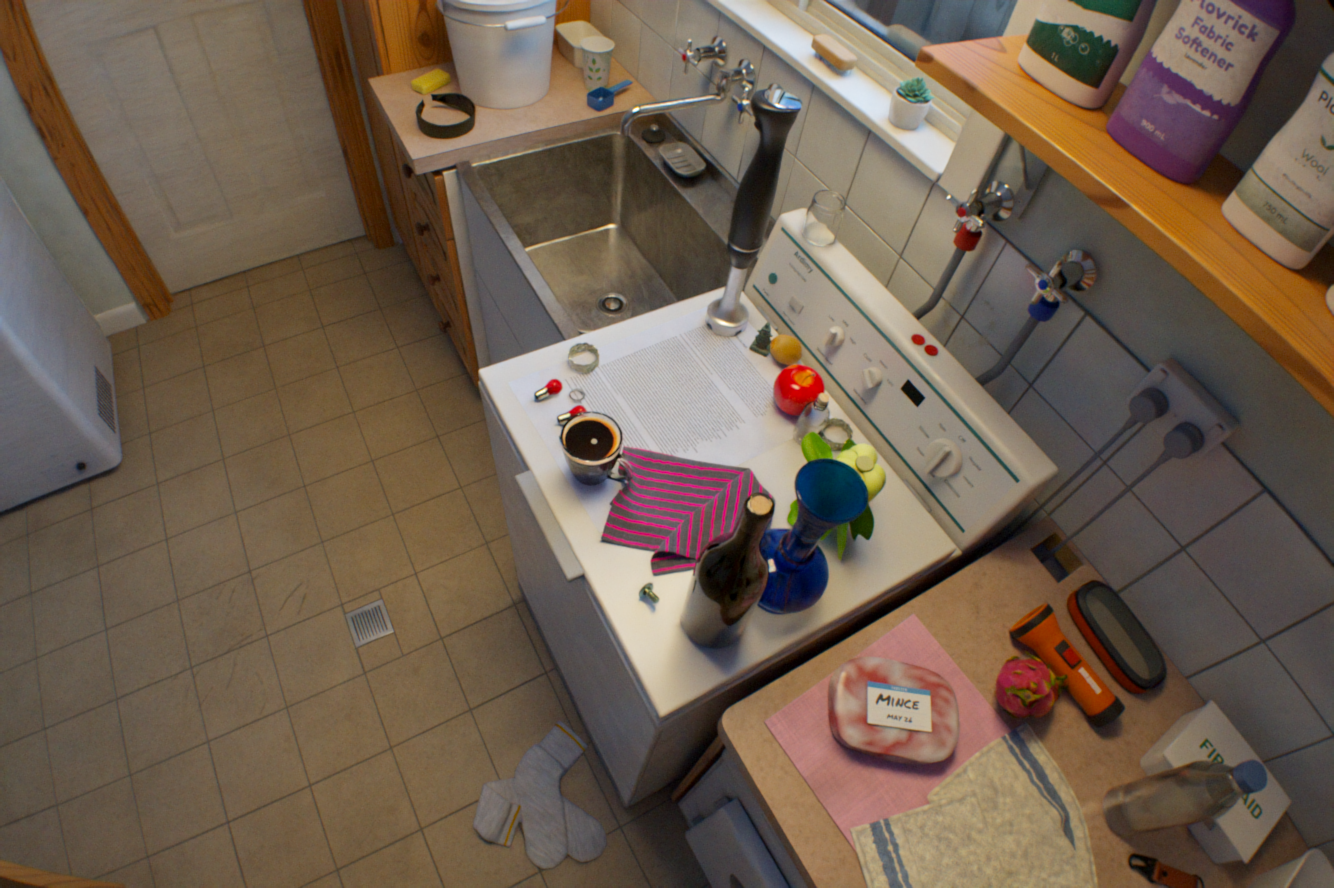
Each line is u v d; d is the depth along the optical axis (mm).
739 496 957
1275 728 796
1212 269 522
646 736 923
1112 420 890
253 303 2349
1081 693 851
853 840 763
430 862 1465
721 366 1118
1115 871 759
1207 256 531
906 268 1130
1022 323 967
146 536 1829
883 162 1086
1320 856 672
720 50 1321
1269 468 723
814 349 1150
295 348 2250
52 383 1608
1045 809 780
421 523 1933
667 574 904
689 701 817
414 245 2162
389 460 2039
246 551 1836
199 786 1494
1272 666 780
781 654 888
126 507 1871
